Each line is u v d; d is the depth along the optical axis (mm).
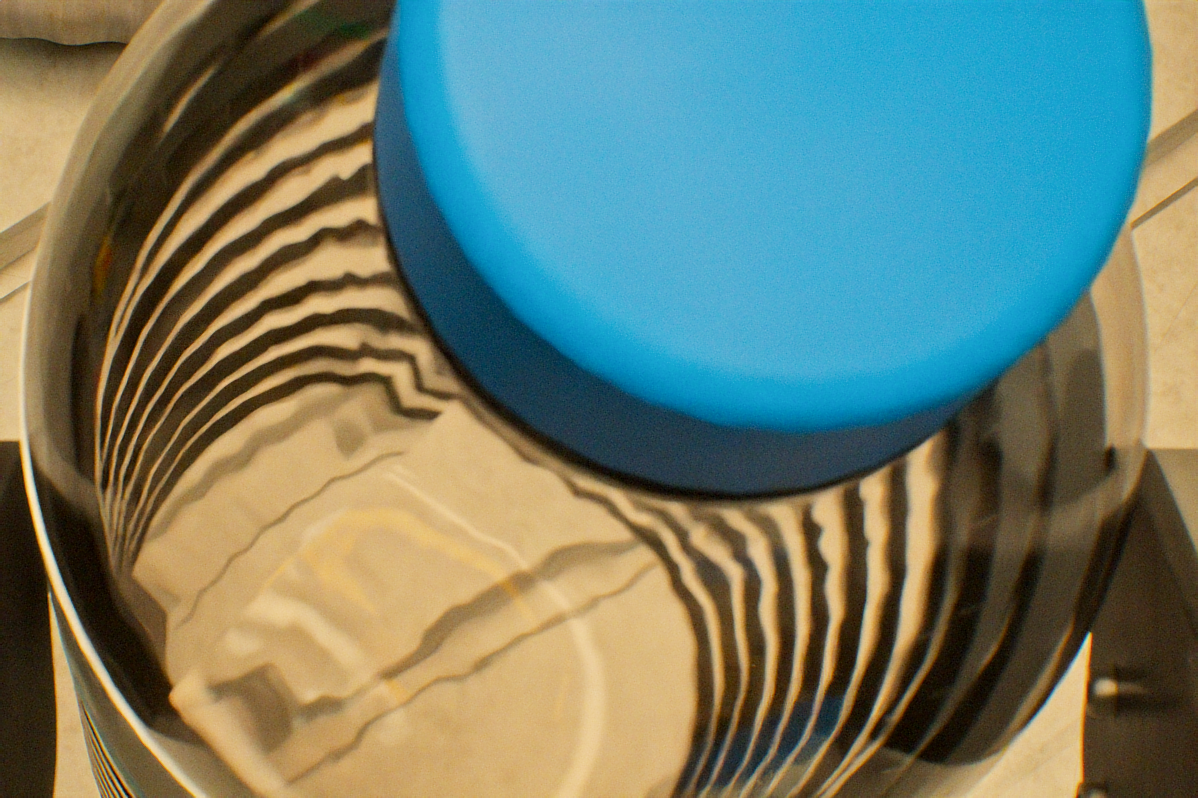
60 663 472
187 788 142
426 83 98
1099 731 152
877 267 97
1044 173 98
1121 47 100
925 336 97
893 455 108
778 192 97
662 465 104
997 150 98
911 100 99
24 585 151
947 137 98
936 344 97
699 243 97
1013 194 98
